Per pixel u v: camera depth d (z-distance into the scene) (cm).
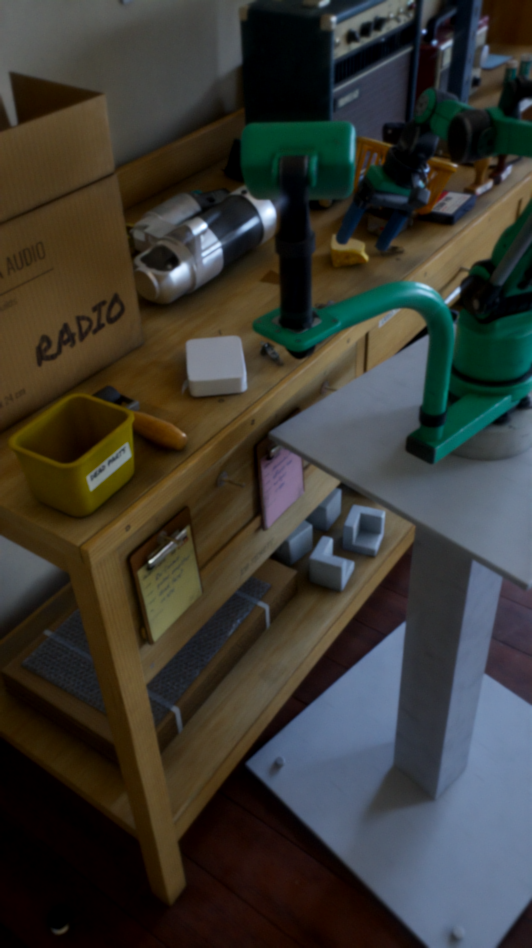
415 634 136.1
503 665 181.8
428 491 101.2
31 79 105.2
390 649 184.5
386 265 134.1
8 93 133.2
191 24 160.0
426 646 135.4
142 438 101.7
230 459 111.5
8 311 97.8
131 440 92.3
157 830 132.2
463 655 132.6
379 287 78.1
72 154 97.2
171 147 160.8
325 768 163.5
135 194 157.0
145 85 155.5
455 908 143.9
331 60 135.8
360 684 177.8
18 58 132.8
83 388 110.9
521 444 104.6
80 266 104.3
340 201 154.8
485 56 195.6
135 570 101.1
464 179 158.9
